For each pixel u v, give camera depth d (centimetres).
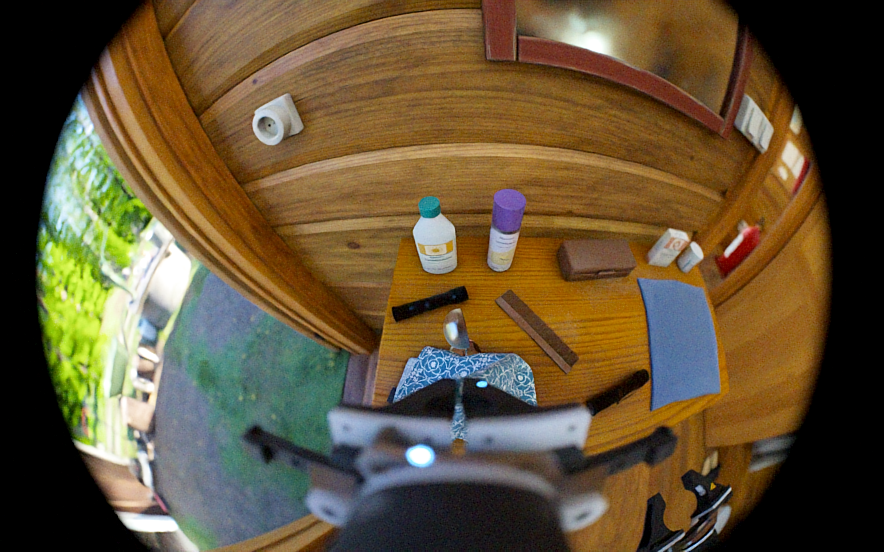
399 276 43.1
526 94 22.2
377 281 68.8
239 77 17.7
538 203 38.0
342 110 25.7
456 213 43.8
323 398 104.0
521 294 38.1
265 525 52.0
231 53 13.2
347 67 20.2
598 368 28.9
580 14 10.1
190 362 117.4
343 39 16.9
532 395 26.8
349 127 28.2
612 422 23.5
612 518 43.7
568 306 35.6
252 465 77.3
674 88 11.4
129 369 104.9
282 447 5.7
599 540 37.0
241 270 46.2
